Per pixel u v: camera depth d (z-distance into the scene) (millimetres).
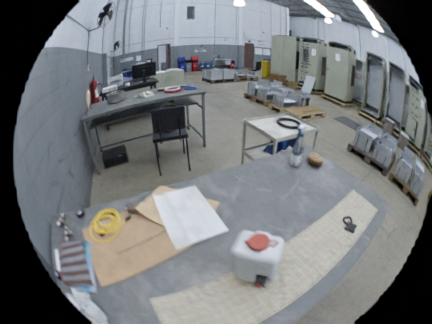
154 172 2415
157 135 2259
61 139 1264
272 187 899
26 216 286
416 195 1494
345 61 5000
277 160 1101
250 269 442
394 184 2061
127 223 675
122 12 7405
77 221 628
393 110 3985
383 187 2044
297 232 664
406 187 1761
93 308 284
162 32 9626
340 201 787
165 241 625
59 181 1070
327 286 433
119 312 330
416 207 1427
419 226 1018
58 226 557
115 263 503
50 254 398
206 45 11472
